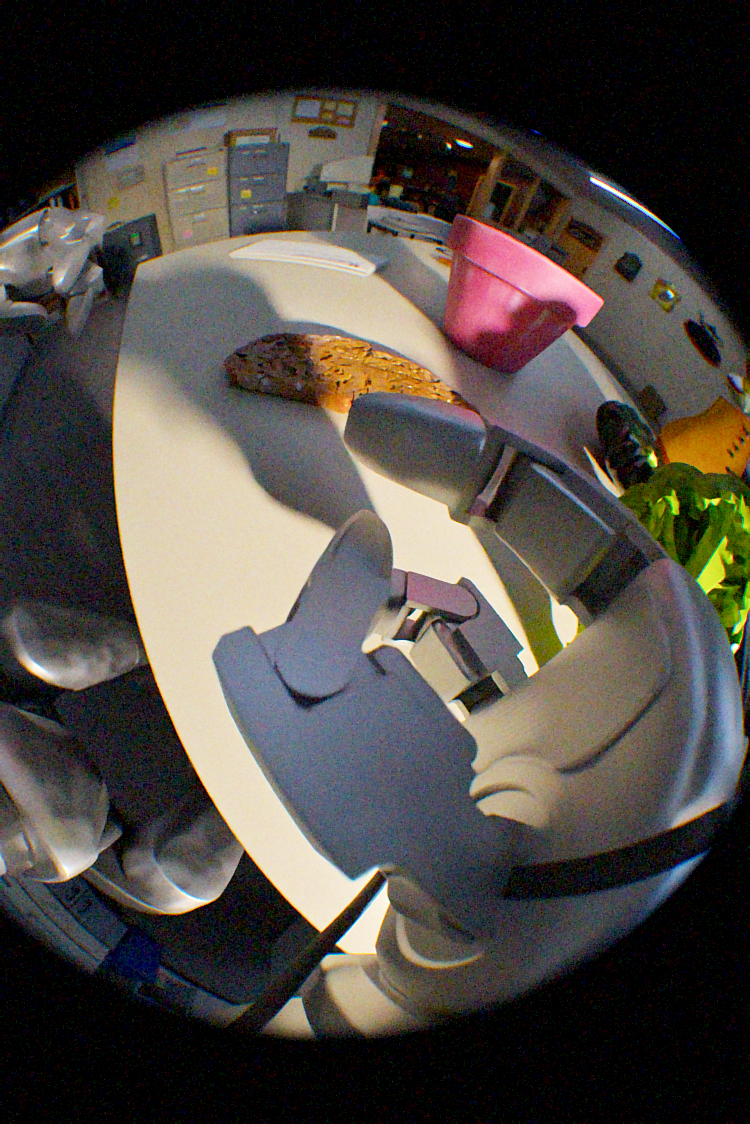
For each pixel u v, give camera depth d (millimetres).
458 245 112
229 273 227
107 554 839
